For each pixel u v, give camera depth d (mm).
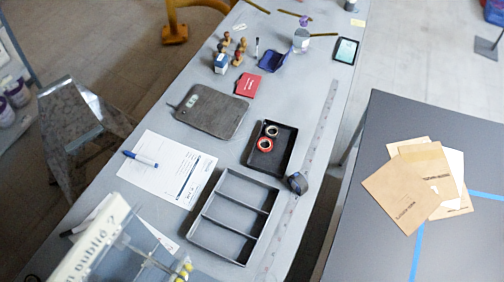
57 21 2991
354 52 1476
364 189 1073
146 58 2652
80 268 351
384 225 950
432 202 987
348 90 1299
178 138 1104
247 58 1445
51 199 1596
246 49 1491
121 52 2694
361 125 1607
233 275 729
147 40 2831
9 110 1874
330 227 1397
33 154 1829
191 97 1237
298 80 1344
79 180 1273
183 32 2884
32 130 1981
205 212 884
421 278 767
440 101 2296
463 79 2470
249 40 1541
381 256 857
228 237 821
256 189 954
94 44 2756
